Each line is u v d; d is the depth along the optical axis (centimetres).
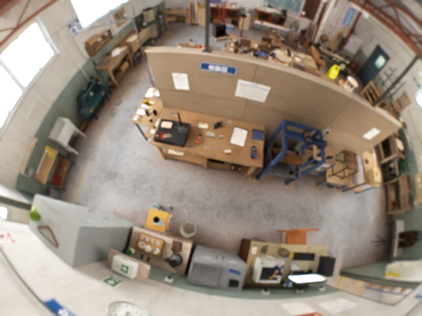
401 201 211.3
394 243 203.0
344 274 198.6
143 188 297.4
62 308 36.6
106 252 143.8
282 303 114.6
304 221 272.1
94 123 360.3
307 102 187.3
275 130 265.2
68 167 308.6
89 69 323.8
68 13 175.0
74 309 42.5
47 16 130.0
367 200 280.9
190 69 188.4
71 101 299.4
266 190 299.4
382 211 263.7
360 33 376.2
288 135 196.6
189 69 188.7
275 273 149.1
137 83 416.3
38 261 60.8
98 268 111.6
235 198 293.3
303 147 257.8
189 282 152.4
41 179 220.5
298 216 276.8
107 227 147.5
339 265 224.1
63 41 205.4
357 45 425.5
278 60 349.7
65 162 292.8
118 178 303.6
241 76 182.3
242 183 305.0
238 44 379.1
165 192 295.7
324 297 112.0
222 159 249.1
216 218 278.1
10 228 64.1
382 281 101.5
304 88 168.9
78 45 253.2
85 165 312.6
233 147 244.3
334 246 244.5
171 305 94.9
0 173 127.1
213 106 248.1
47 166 233.4
